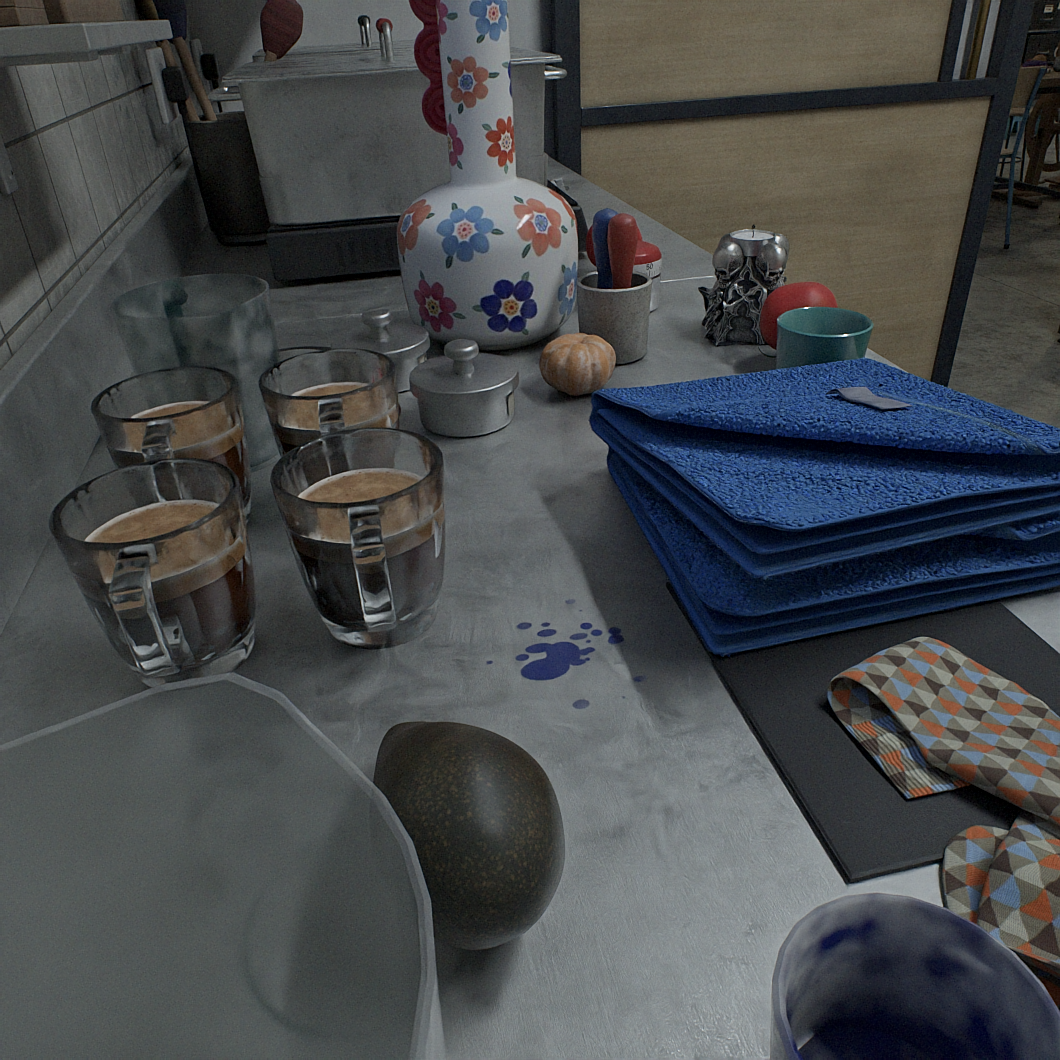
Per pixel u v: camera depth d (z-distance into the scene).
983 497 0.405
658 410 0.464
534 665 0.404
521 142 0.952
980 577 0.420
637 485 0.510
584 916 0.292
